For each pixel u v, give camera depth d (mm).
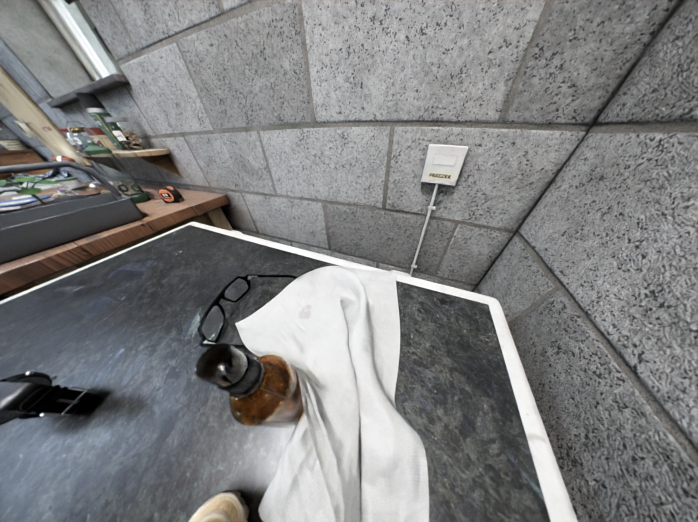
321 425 135
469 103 295
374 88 332
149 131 665
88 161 1096
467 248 478
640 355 152
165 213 562
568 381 209
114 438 152
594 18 198
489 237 434
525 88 258
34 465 136
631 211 184
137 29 418
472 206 405
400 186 442
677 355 131
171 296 300
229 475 137
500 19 226
